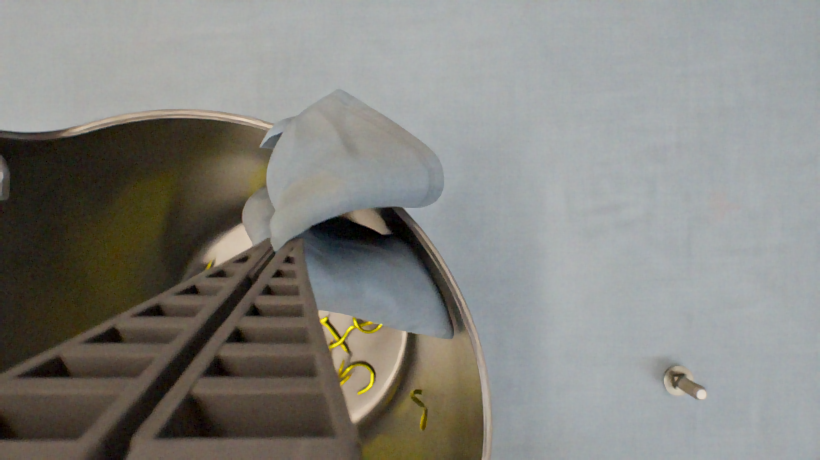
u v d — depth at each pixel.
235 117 0.230
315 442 0.057
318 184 0.149
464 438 0.264
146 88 0.451
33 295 0.298
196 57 0.452
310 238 0.193
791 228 0.460
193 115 0.230
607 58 0.456
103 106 0.451
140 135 0.250
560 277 0.458
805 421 0.462
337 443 0.057
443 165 0.455
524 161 0.456
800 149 0.459
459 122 0.455
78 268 0.323
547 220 0.457
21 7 0.449
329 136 0.197
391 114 0.454
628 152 0.457
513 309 0.457
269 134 0.223
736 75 0.458
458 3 0.454
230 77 0.452
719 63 0.458
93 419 0.068
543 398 0.458
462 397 0.271
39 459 0.054
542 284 0.457
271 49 0.452
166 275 0.422
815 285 0.461
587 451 0.459
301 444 0.057
